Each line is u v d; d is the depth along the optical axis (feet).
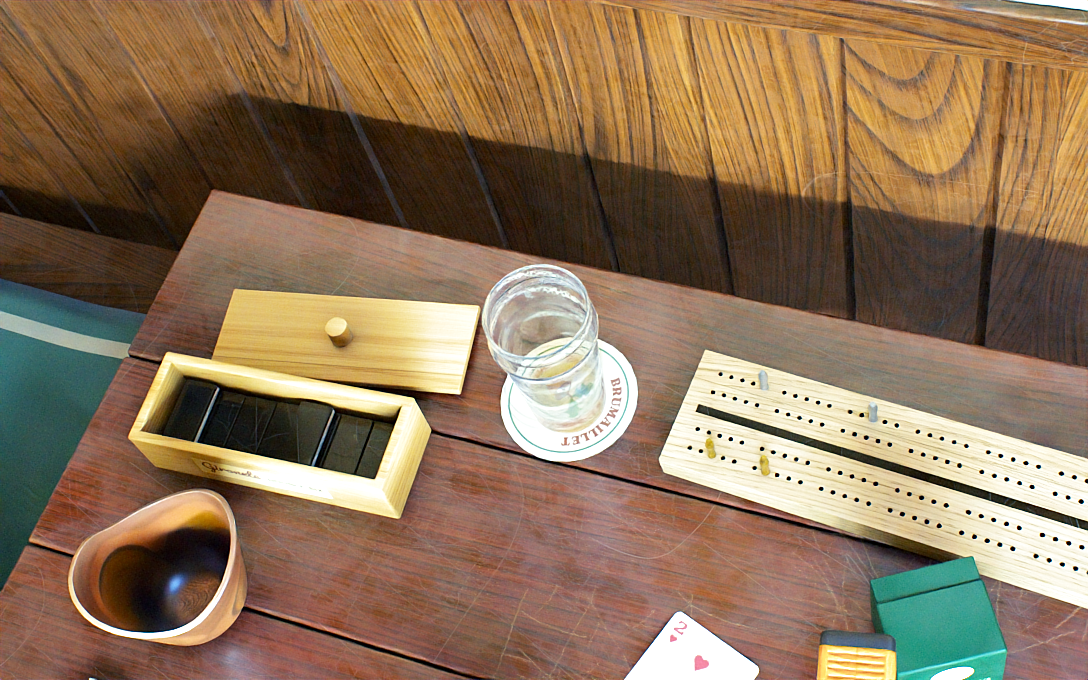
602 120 3.839
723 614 3.161
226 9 4.002
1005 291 3.882
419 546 3.367
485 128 4.055
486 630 3.242
